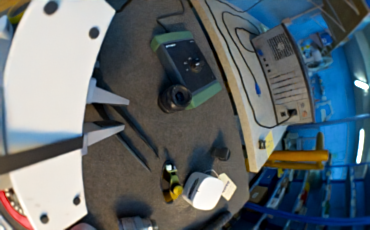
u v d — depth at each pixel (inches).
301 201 29.53
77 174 2.10
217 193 8.25
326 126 66.94
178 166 9.08
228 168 11.58
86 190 5.79
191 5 15.56
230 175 11.62
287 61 13.41
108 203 6.26
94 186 6.11
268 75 16.86
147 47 9.26
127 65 8.33
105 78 7.49
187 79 8.93
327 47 48.26
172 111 8.31
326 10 11.64
